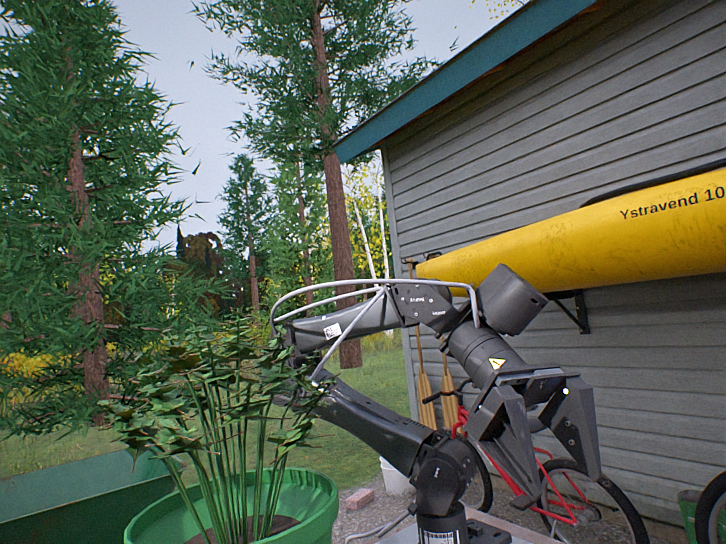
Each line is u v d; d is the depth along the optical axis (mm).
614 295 2236
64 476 2097
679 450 2032
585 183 2331
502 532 616
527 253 1777
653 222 1383
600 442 2326
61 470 2103
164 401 390
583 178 2339
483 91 2855
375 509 2797
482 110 2863
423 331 3395
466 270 2123
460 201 3040
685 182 1385
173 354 438
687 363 1992
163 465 2090
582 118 2330
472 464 580
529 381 486
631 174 2147
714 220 1263
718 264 1334
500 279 538
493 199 2813
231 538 452
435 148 3222
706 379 1936
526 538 648
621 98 2175
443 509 548
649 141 2078
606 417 2295
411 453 575
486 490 2387
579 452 490
